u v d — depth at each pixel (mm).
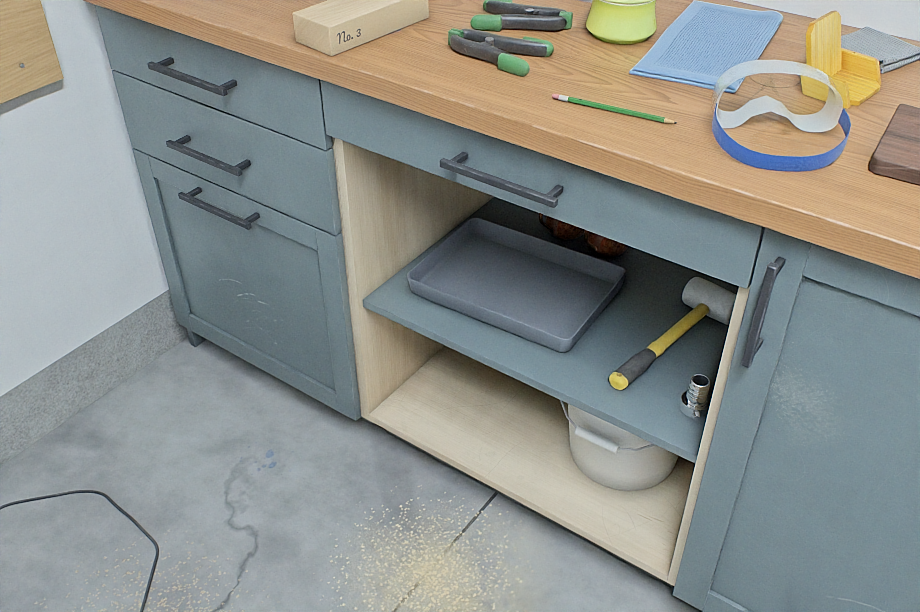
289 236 1677
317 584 1678
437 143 1326
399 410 1893
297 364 1925
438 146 1328
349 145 1499
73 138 1760
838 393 1152
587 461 1715
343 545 1746
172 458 1920
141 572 1699
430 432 1844
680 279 1748
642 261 1795
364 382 1828
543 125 1175
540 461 1783
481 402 1911
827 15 1229
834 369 1137
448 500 1831
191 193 1751
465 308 1647
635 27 1356
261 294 1860
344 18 1342
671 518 1674
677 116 1194
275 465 1904
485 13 1480
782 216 1034
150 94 1700
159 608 1640
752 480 1321
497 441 1824
